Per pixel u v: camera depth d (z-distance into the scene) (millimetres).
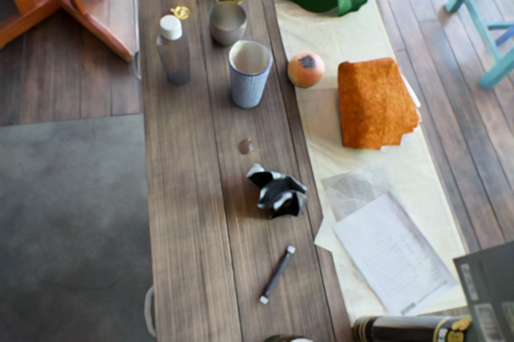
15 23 1860
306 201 750
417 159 808
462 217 1773
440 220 760
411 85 2036
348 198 758
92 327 1455
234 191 744
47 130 1743
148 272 1550
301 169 775
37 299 1474
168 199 725
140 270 1550
